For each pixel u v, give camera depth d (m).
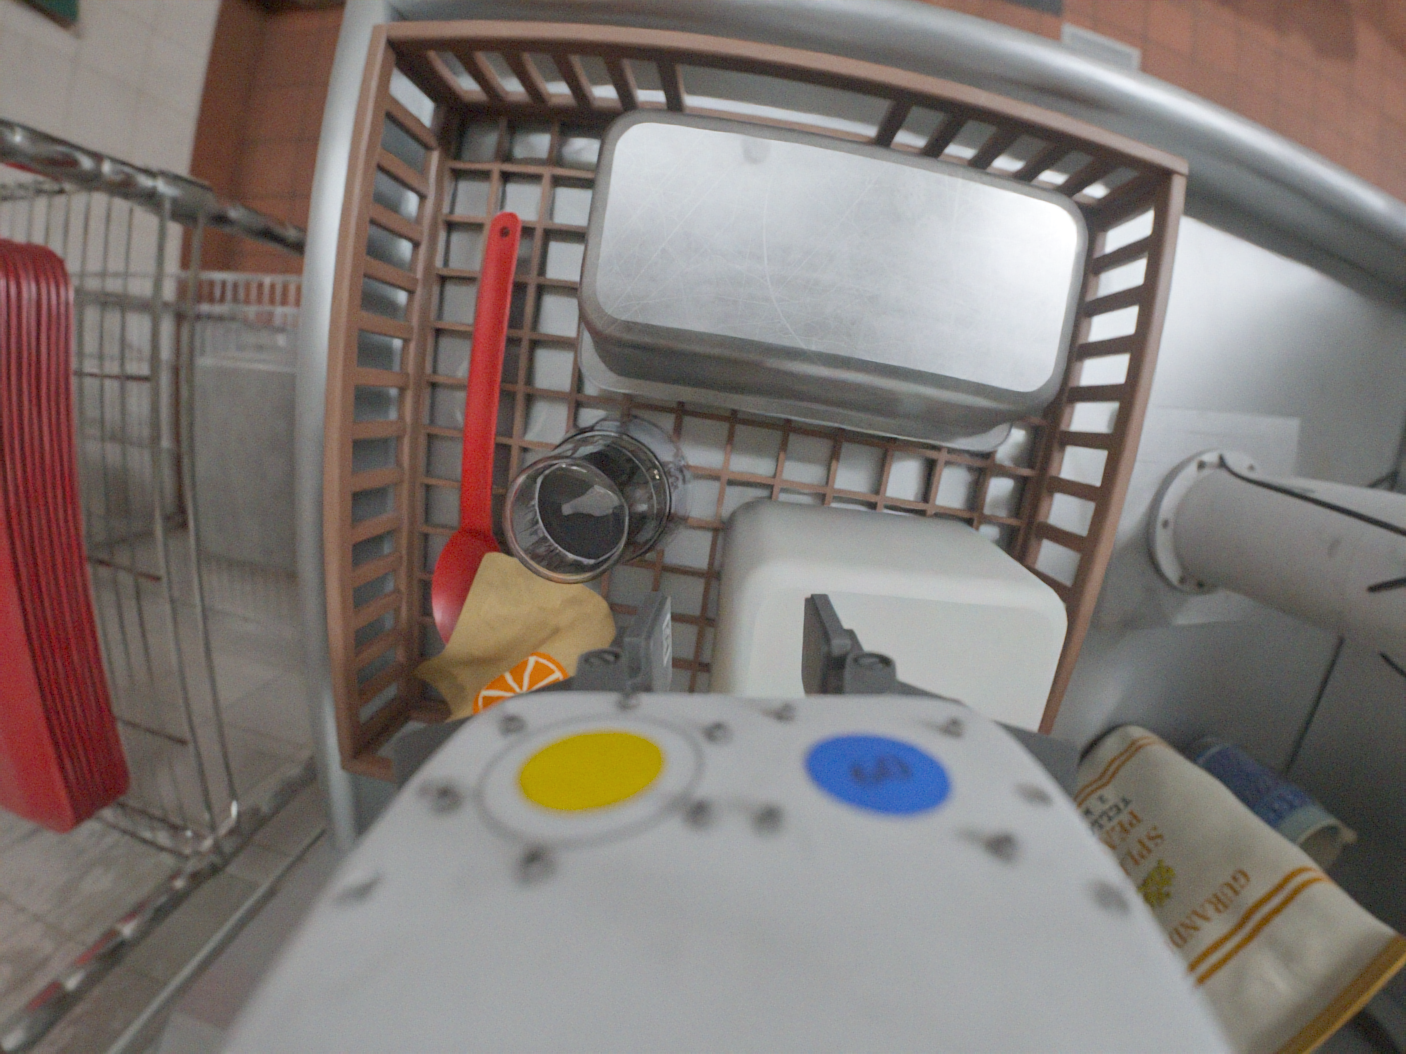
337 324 0.275
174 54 0.818
